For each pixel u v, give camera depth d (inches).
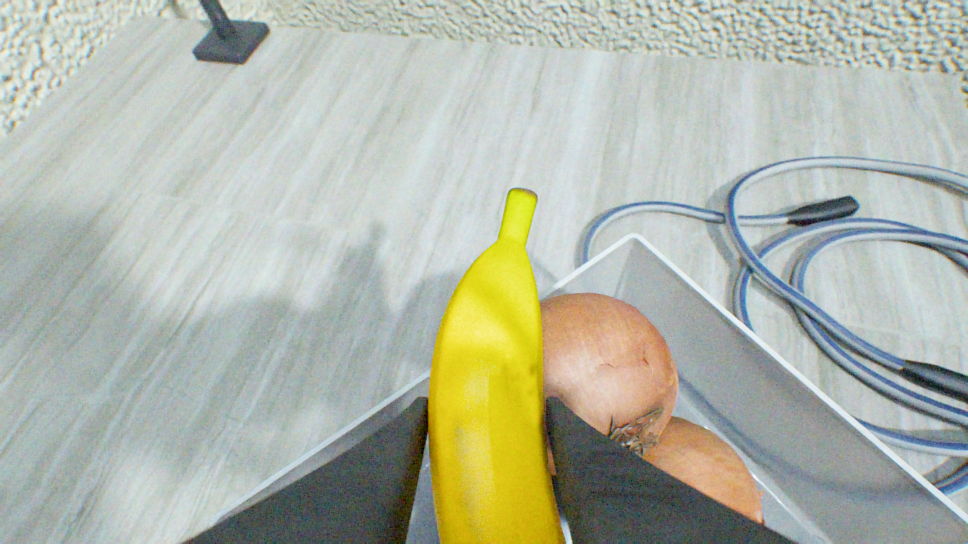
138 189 17.45
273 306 14.17
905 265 12.63
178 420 12.65
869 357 11.34
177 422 12.63
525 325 5.37
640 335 7.22
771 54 27.47
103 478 12.08
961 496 9.90
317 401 12.49
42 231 16.87
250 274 14.88
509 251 5.91
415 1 31.40
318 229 15.52
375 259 14.65
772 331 12.10
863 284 12.48
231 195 16.77
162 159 18.17
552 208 14.90
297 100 19.12
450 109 17.83
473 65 19.03
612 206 14.68
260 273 14.86
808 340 11.89
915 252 12.78
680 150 15.54
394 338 13.18
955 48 24.66
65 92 21.20
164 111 19.71
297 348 13.36
